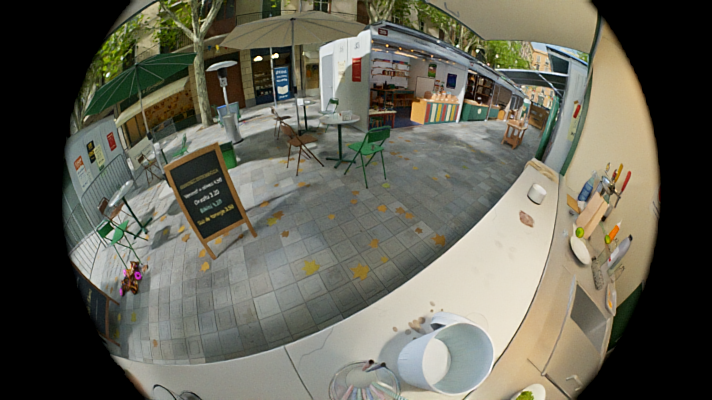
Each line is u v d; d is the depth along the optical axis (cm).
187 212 107.8
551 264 33.8
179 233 147.3
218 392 11.1
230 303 102.0
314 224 180.0
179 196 100.6
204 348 63.7
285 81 627.0
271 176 252.6
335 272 137.6
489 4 45.8
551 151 165.5
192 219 112.3
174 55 113.5
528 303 27.7
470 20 74.5
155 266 101.8
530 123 1162.2
